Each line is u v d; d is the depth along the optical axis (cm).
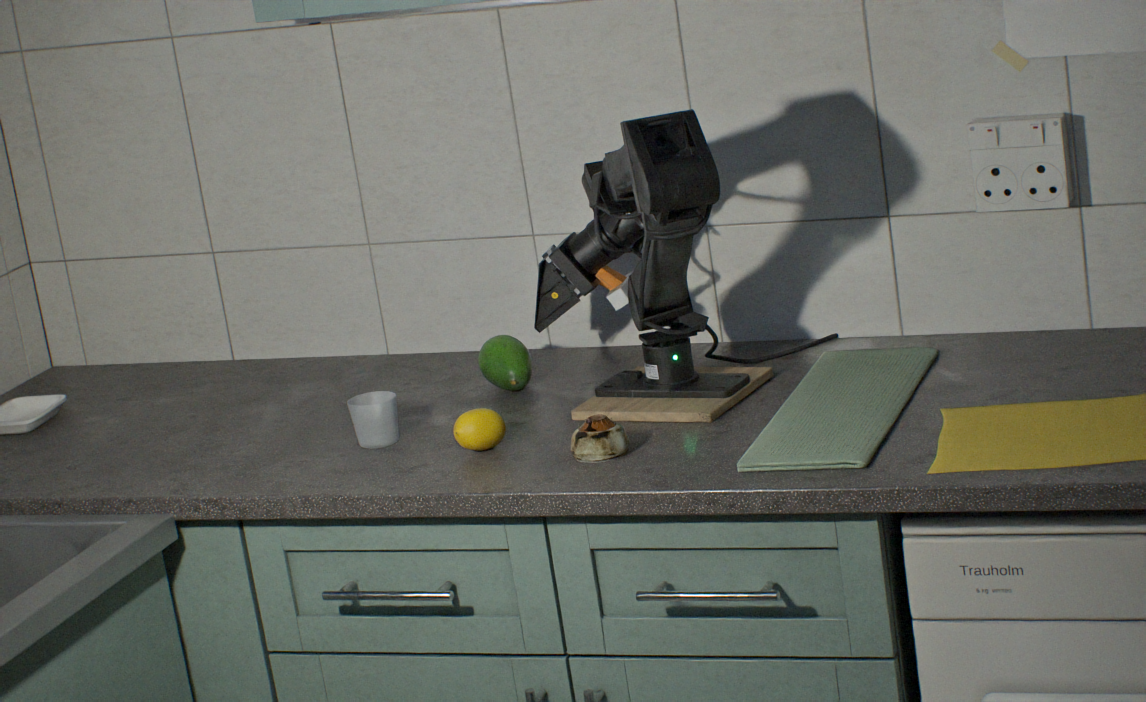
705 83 335.2
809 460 286.5
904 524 283.8
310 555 309.7
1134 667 280.1
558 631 300.3
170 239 370.3
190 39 358.9
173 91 362.5
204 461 322.6
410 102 350.4
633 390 319.8
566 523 295.4
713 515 288.7
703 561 291.8
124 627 303.2
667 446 302.4
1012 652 284.5
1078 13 315.6
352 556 307.7
